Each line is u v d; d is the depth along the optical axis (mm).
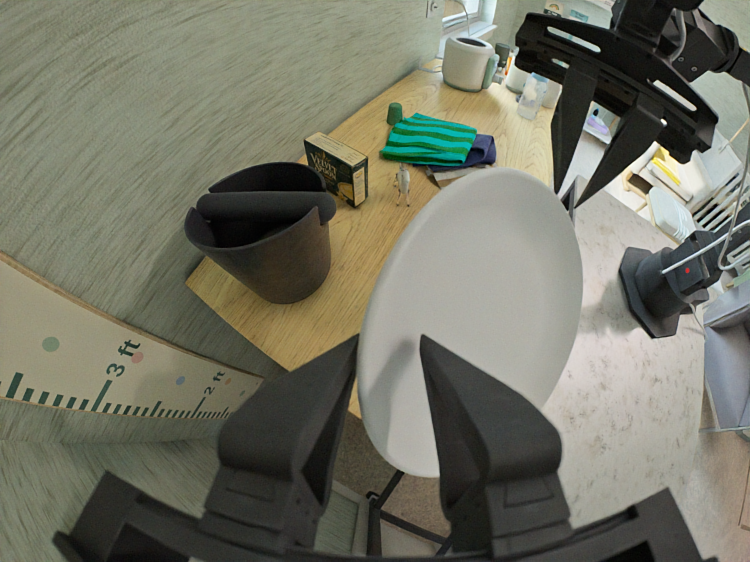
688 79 104
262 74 325
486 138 450
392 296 105
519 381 169
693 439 232
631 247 418
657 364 314
